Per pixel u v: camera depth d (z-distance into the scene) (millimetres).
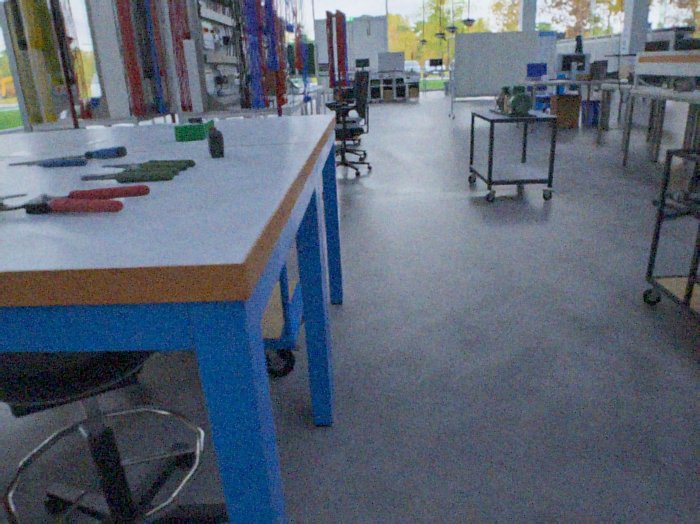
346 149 5971
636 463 1299
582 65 7248
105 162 1147
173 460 1279
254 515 608
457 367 1781
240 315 508
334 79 6837
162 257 507
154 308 508
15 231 630
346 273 2656
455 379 1714
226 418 555
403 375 1753
